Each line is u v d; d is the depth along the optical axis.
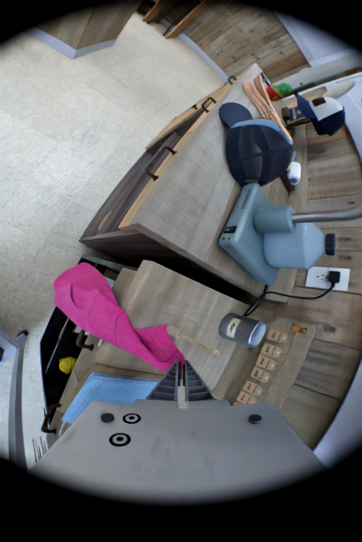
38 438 0.677
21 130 0.701
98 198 1.043
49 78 0.702
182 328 0.323
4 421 0.578
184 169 0.286
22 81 0.607
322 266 0.430
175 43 1.304
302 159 0.633
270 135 0.285
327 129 0.491
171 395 0.091
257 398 0.321
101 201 1.056
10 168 0.711
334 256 0.415
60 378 0.537
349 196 0.443
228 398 0.365
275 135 0.283
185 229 0.291
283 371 0.326
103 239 0.542
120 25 0.647
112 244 0.572
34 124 0.738
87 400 0.199
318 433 0.200
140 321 0.268
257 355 0.394
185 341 0.330
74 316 0.305
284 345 0.363
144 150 1.212
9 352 0.572
